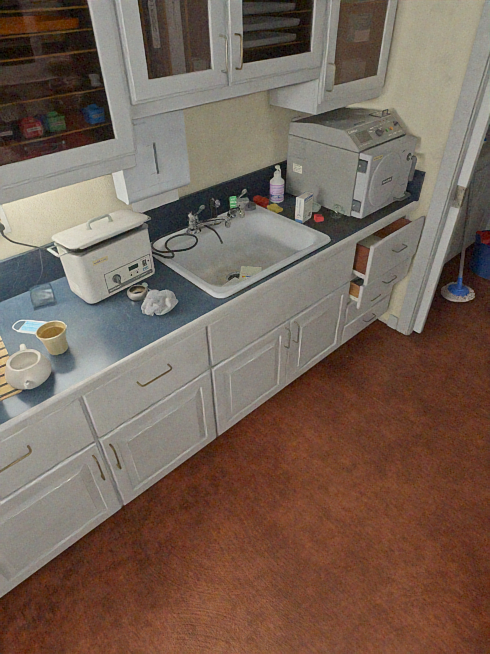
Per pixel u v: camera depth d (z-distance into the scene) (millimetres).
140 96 1345
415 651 1481
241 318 1733
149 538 1797
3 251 1594
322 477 1998
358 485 1963
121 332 1502
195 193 2050
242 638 1520
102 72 1245
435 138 2098
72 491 1526
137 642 1517
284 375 2212
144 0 1281
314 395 2385
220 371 1803
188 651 1494
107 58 1230
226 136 2040
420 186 2241
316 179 2192
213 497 1932
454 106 1973
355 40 1993
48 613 1592
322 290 2073
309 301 2038
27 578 1687
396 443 2133
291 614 1574
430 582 1647
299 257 1852
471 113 1920
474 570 1676
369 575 1670
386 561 1708
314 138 2089
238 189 2224
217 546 1766
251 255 2247
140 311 1593
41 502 1447
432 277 2506
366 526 1817
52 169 1269
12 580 1529
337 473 2012
